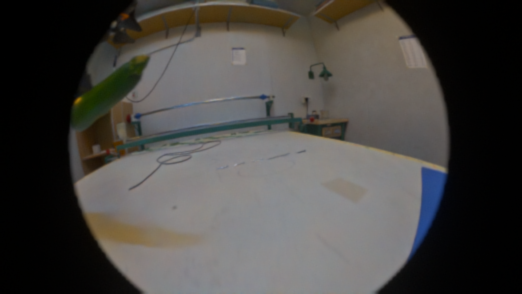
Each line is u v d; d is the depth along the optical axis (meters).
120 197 0.154
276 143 0.536
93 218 0.063
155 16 0.514
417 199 0.077
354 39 0.804
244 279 0.065
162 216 0.135
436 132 0.300
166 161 0.408
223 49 1.063
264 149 0.461
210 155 0.446
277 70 1.282
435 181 0.069
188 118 1.095
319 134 1.143
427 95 0.326
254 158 0.374
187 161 0.394
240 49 1.115
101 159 0.738
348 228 0.098
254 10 0.843
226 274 0.069
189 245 0.096
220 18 0.901
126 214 0.115
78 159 0.358
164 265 0.062
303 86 1.416
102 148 0.737
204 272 0.067
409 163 0.170
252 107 1.274
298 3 0.948
